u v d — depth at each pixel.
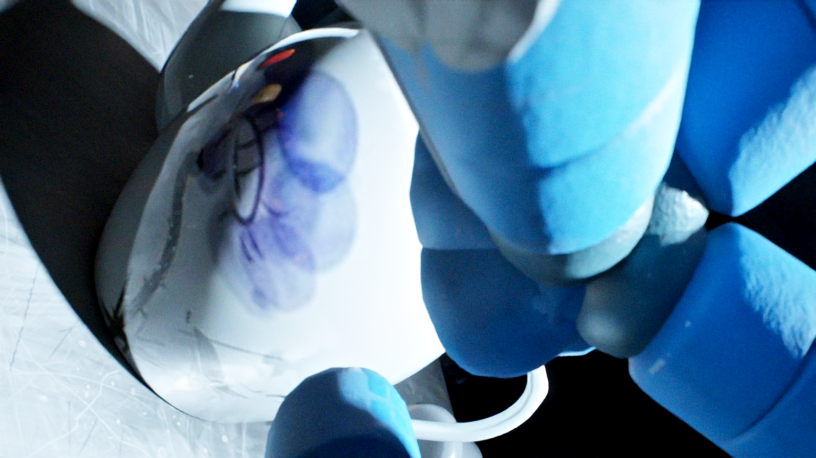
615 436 5.925
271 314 0.158
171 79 0.193
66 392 0.158
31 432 0.144
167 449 0.186
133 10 0.270
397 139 0.151
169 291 0.161
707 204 0.051
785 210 2.945
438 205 0.055
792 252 3.010
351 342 0.169
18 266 0.158
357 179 0.149
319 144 0.147
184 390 0.183
